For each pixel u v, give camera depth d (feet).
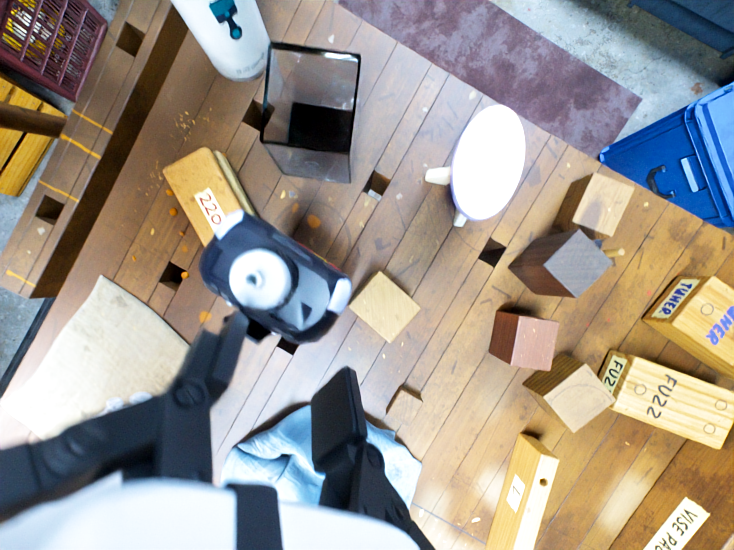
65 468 0.202
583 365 0.954
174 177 0.923
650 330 1.070
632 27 3.722
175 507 0.192
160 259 1.053
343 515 0.271
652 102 3.782
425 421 1.095
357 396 0.444
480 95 1.013
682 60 3.750
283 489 0.991
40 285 1.076
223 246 0.501
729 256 1.052
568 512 1.119
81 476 0.213
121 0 0.994
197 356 0.334
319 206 1.039
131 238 1.048
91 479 0.233
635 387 0.973
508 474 1.094
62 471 0.203
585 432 1.097
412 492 1.111
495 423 1.095
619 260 1.052
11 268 1.055
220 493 0.215
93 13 3.514
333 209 1.040
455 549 1.129
